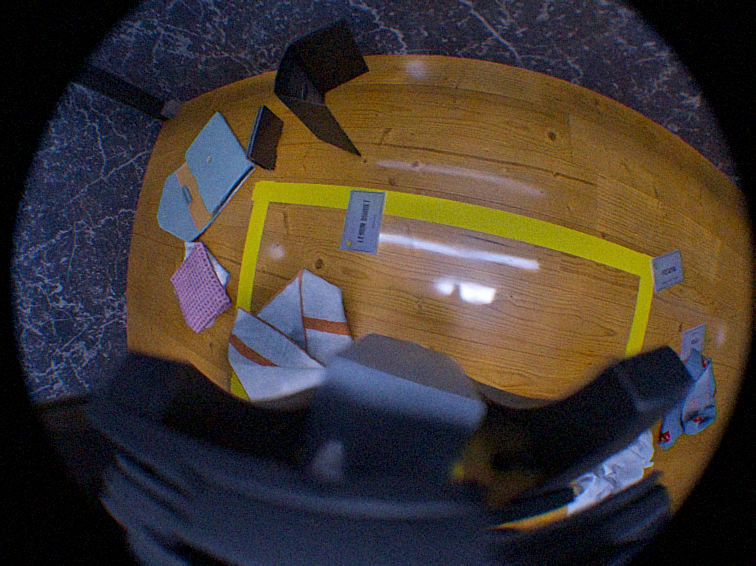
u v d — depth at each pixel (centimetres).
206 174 34.2
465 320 26.8
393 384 6.1
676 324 19.1
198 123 37.9
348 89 29.7
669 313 19.6
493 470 5.4
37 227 16.7
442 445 5.7
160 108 38.0
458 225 26.8
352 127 29.6
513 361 25.5
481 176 26.1
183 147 38.9
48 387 18.8
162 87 31.6
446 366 9.0
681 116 13.3
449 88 26.5
